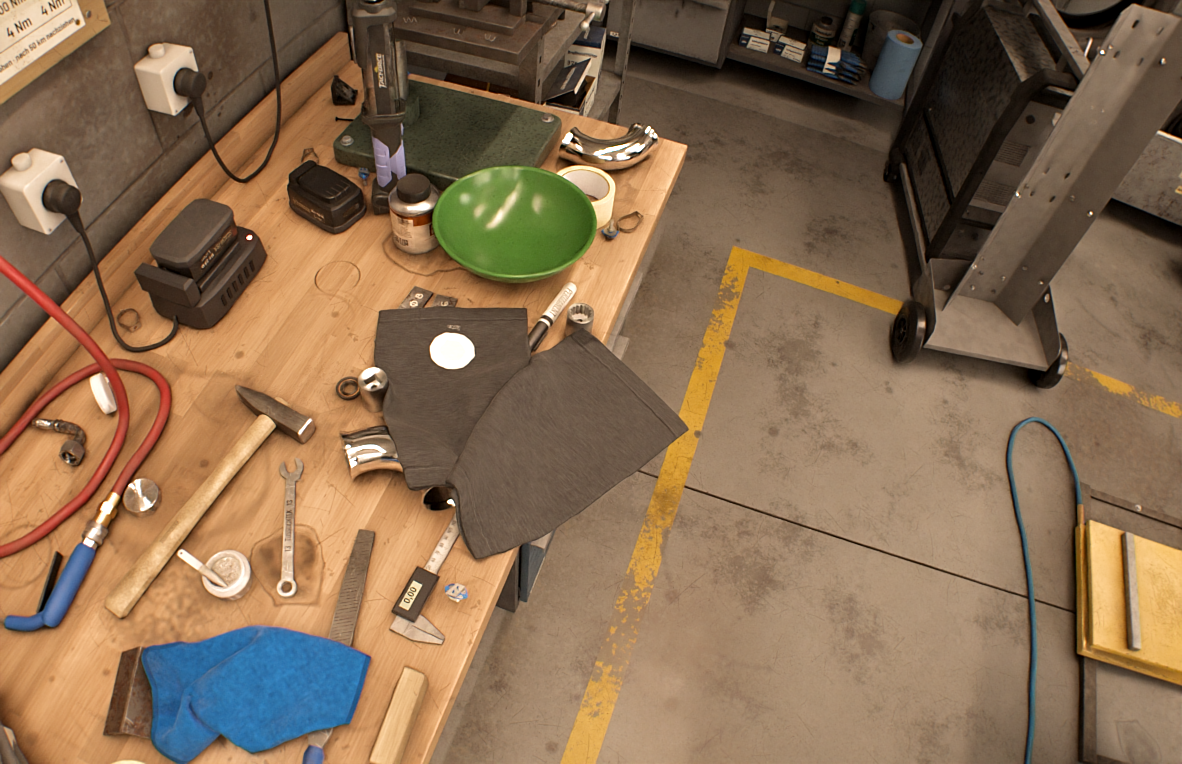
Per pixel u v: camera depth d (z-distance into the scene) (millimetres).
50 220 822
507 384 940
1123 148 1733
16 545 768
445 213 1069
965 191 2119
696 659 1695
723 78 3121
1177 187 2611
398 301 1053
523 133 1246
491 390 947
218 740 695
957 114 2242
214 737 680
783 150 2855
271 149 1192
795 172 2780
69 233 917
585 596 1761
